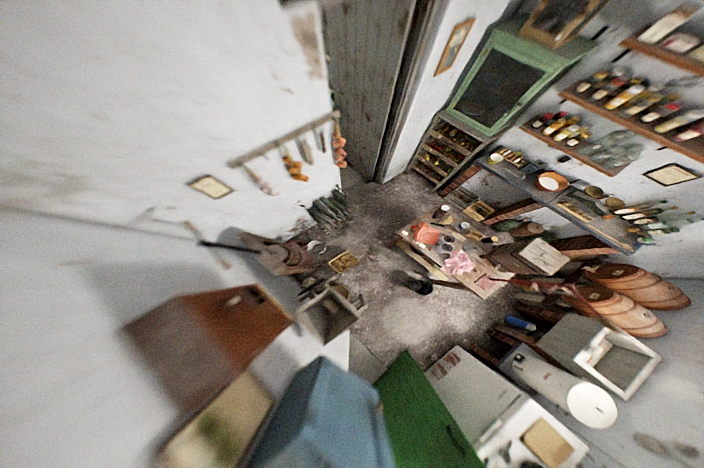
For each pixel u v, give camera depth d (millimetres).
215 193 939
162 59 469
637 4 858
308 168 1234
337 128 997
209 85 567
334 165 1396
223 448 434
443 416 1092
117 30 399
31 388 325
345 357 1354
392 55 1061
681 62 800
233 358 478
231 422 489
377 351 1933
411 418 1226
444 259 1389
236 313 640
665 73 940
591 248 1637
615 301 1364
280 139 885
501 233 2338
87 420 340
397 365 1806
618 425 1100
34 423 301
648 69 962
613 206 1415
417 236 1400
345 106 1670
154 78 489
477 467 808
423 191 2529
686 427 964
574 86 1108
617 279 1491
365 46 1121
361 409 644
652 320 1300
